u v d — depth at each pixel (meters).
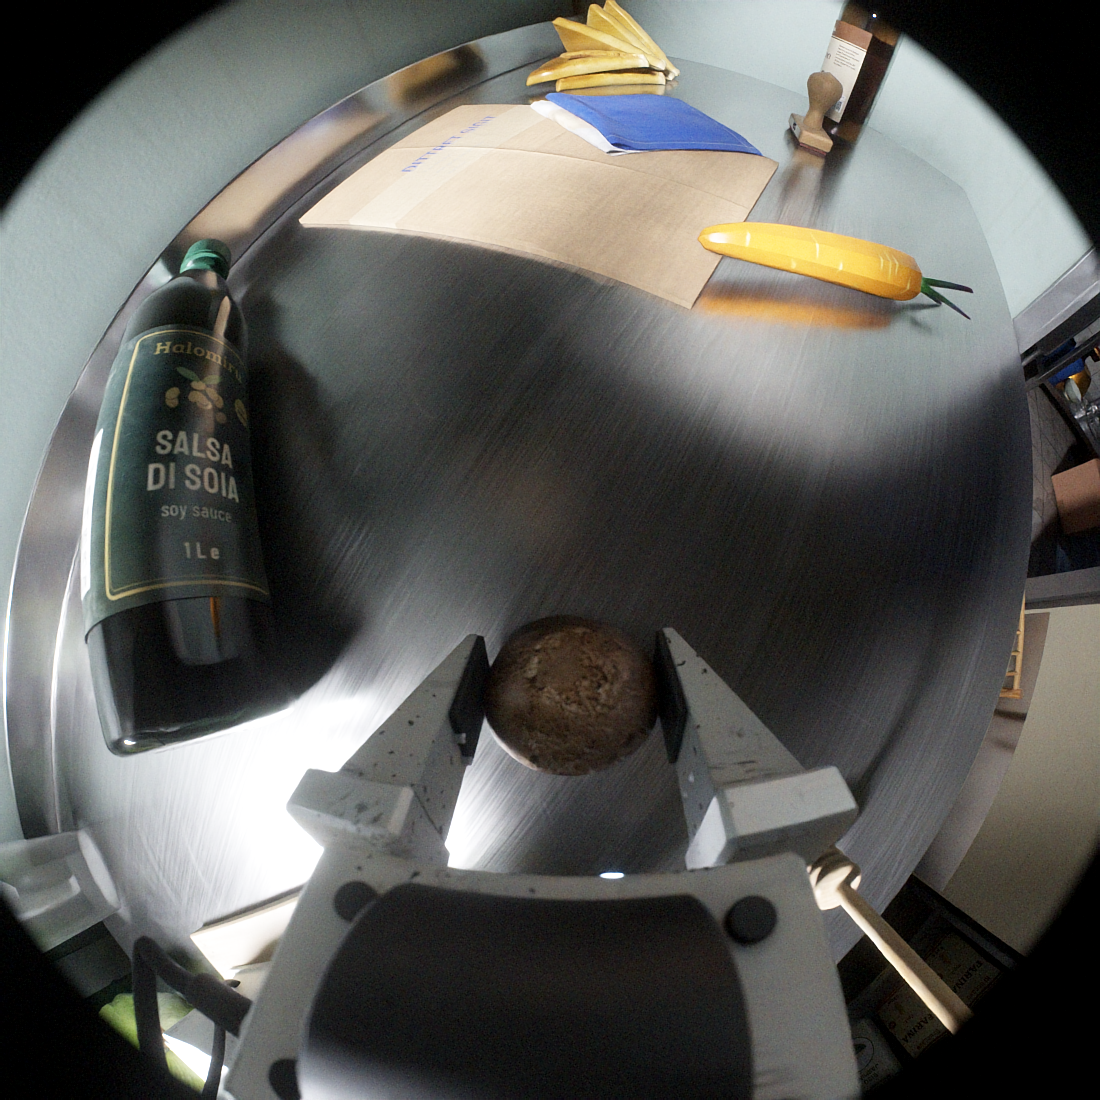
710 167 0.150
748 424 0.126
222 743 0.132
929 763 0.093
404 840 0.051
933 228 0.132
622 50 0.156
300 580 0.138
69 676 0.160
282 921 0.102
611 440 0.131
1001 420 0.108
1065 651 0.390
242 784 0.127
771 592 0.116
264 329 0.169
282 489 0.146
